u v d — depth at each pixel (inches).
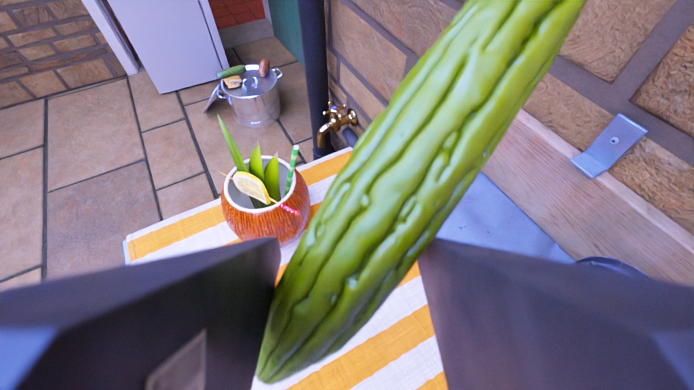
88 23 71.61
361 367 13.59
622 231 13.71
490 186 19.40
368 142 3.68
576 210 15.25
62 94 78.68
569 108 14.66
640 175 13.17
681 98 11.06
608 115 13.40
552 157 15.27
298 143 68.64
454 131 3.40
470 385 2.67
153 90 79.23
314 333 3.88
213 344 2.38
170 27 67.81
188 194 60.31
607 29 12.22
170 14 66.09
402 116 3.51
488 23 3.37
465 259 2.77
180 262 2.48
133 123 72.23
